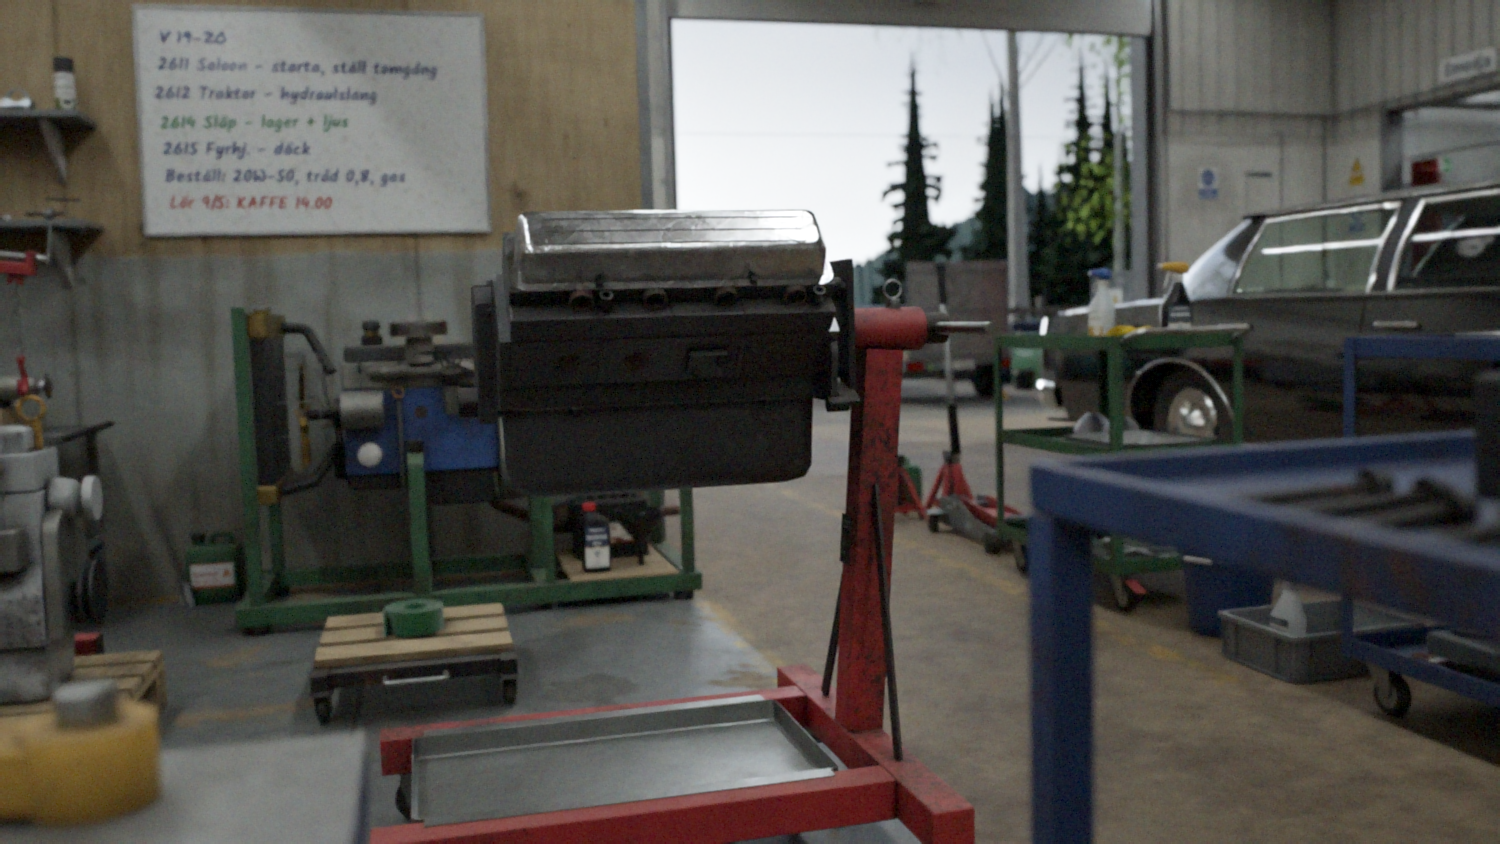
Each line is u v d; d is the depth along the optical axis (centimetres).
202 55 431.8
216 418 442.7
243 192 438.6
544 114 465.0
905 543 505.1
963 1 1060.1
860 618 223.3
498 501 446.2
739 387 203.9
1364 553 51.8
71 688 65.3
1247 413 540.1
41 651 263.3
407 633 311.1
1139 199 1136.2
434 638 308.8
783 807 195.8
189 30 430.2
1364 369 468.5
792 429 208.6
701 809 192.4
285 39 438.5
